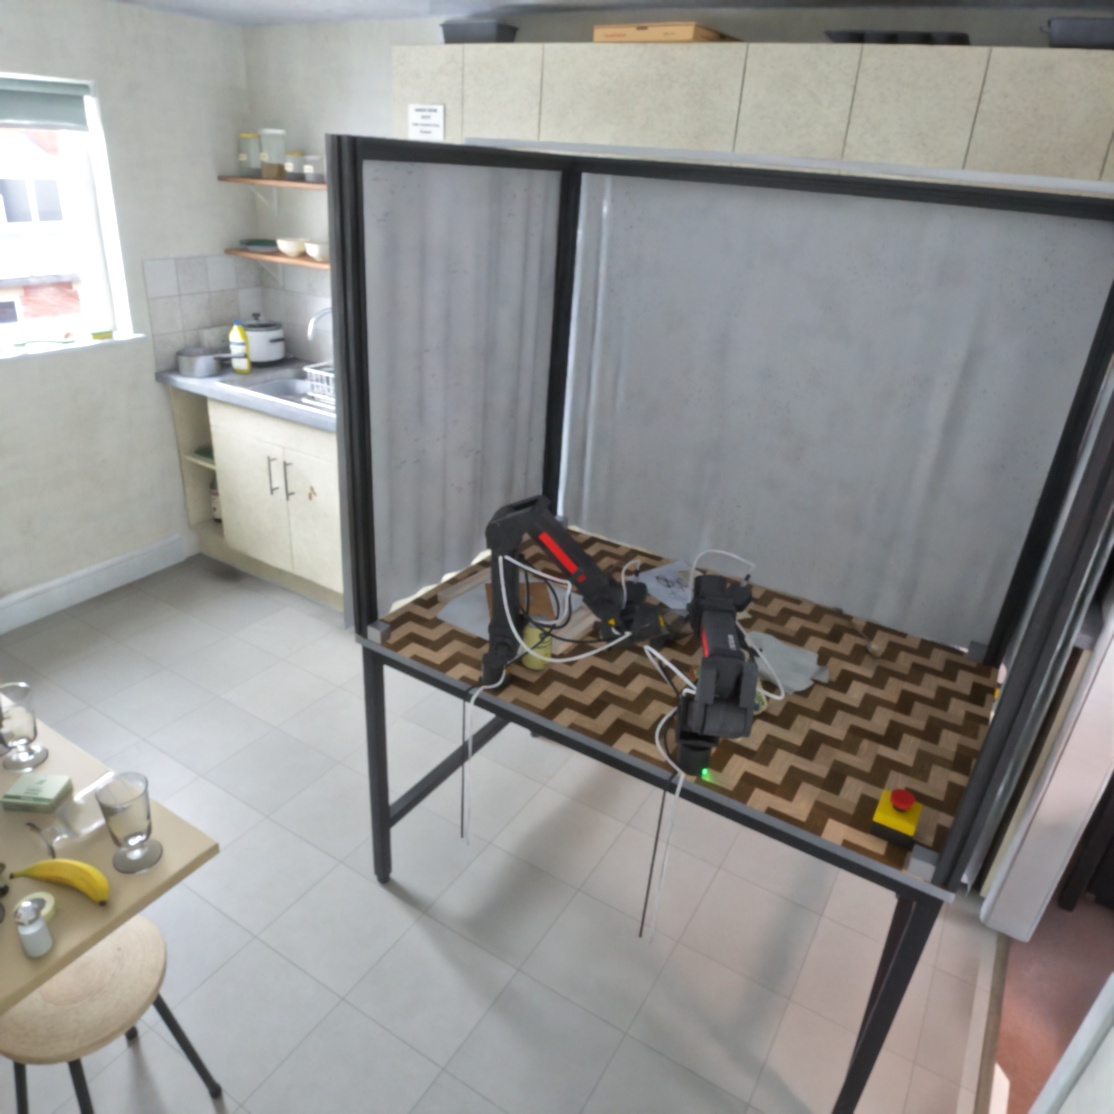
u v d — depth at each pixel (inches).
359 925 82.21
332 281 60.38
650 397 86.86
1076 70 69.04
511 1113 66.51
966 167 76.00
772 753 62.11
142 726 107.63
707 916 86.15
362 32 119.59
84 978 56.03
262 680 118.91
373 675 74.81
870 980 80.11
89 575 135.21
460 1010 74.60
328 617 136.18
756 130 84.59
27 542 124.87
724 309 79.20
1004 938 85.39
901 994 55.87
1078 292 63.60
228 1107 65.17
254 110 135.74
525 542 93.55
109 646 123.92
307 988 75.45
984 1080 71.07
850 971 80.94
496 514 61.42
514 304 81.11
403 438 72.97
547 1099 67.75
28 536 124.74
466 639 73.96
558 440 92.93
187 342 139.16
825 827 55.25
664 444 87.89
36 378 119.09
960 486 73.33
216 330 141.65
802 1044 73.59
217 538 146.44
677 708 59.39
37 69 107.01
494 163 69.10
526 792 101.58
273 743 106.54
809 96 80.84
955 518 74.48
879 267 70.60
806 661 73.42
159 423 139.15
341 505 68.72
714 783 58.62
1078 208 60.17
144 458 138.55
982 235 65.68
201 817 93.85
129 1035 69.26
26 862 50.54
